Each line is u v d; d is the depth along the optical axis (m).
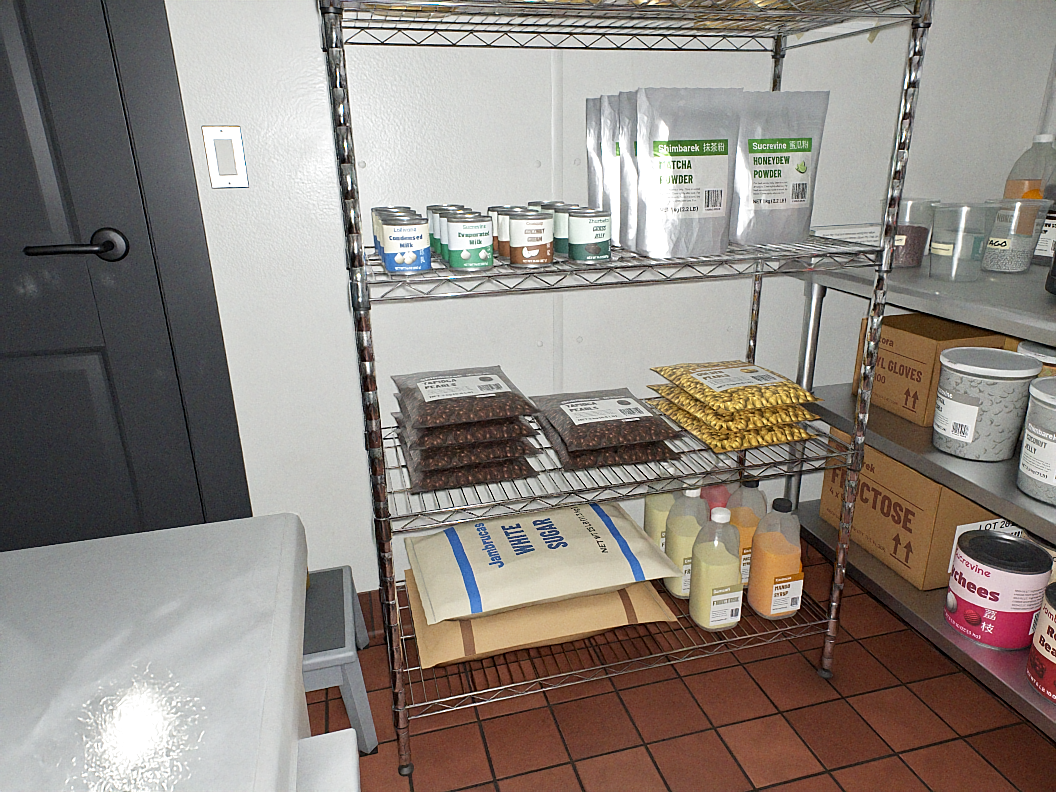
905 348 1.633
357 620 1.735
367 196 1.496
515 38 1.476
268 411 1.583
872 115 1.746
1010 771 1.416
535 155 1.561
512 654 1.748
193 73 1.348
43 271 1.390
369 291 1.108
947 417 1.456
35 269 1.386
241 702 0.374
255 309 1.508
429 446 1.265
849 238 1.692
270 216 1.459
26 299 1.398
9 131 1.310
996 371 1.365
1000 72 1.802
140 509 1.585
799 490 1.937
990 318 1.225
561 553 1.513
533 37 1.459
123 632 0.430
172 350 1.502
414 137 1.484
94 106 1.328
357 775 0.392
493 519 1.660
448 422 1.261
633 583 1.506
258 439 1.597
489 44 1.440
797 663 1.706
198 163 1.396
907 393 1.641
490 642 1.449
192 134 1.378
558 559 1.495
